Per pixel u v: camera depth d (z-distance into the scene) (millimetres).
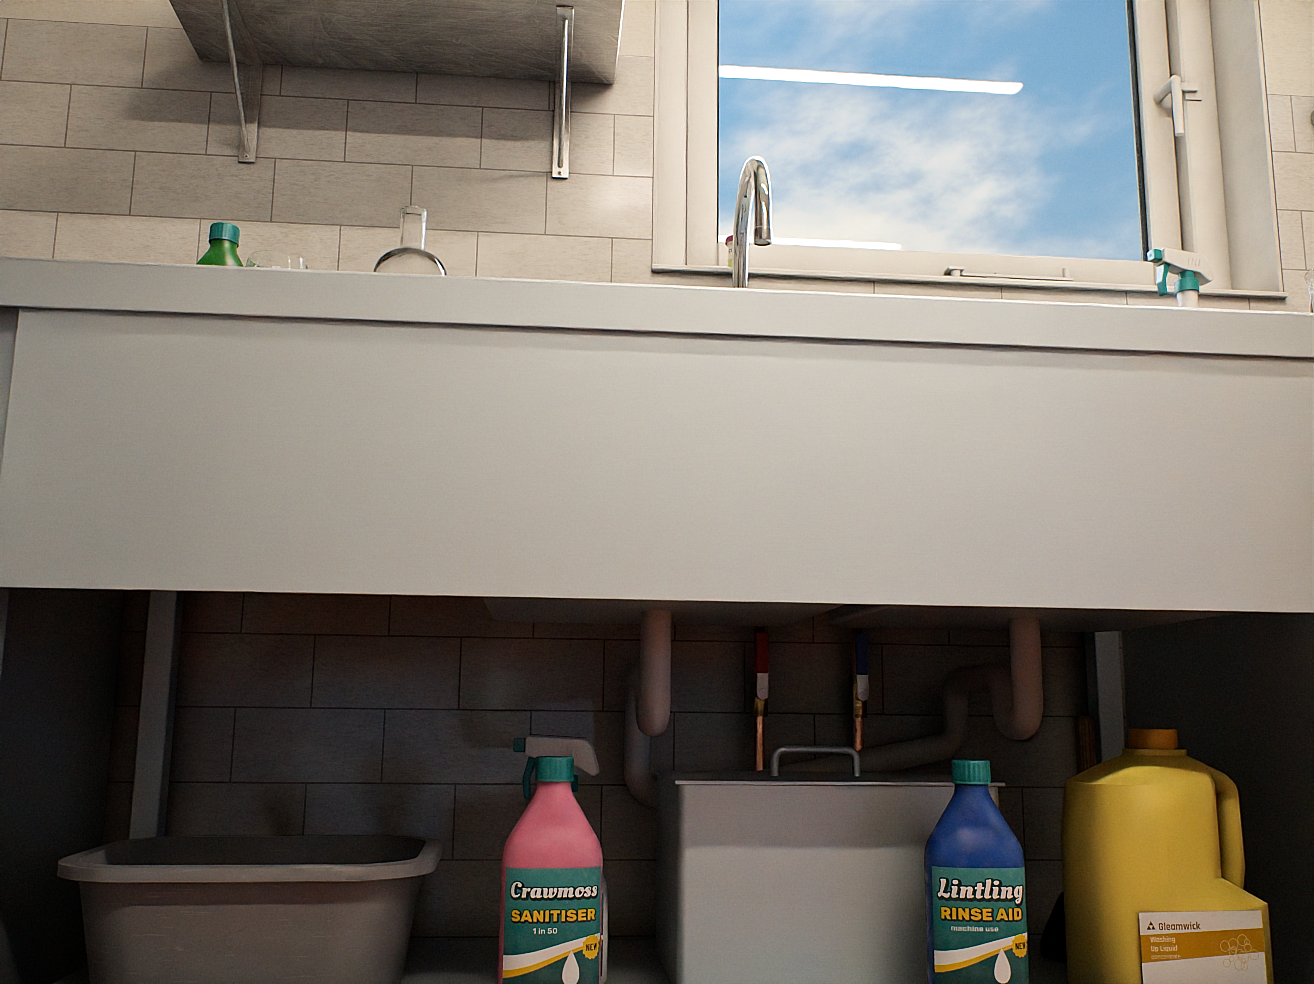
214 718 1658
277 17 1707
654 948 1570
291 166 1808
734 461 1154
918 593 1148
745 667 1738
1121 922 1233
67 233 1758
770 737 1724
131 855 1350
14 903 1344
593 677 1715
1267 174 1965
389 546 1109
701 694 1725
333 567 1101
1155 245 2100
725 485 1149
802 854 1324
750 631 1748
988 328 1196
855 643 1698
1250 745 1461
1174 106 2078
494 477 1130
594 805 1684
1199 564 1179
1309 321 1230
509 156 1843
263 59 1816
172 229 1774
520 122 1854
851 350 1185
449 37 1752
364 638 1695
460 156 1836
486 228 1819
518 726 1694
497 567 1115
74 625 1493
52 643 1428
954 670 1677
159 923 1141
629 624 1733
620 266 1828
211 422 1114
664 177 2001
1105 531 1176
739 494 1149
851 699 1705
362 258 1793
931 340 1188
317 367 1133
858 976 1306
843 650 1756
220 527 1098
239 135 1809
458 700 1692
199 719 1656
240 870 1136
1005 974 1202
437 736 1681
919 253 2056
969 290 1874
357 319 1139
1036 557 1165
